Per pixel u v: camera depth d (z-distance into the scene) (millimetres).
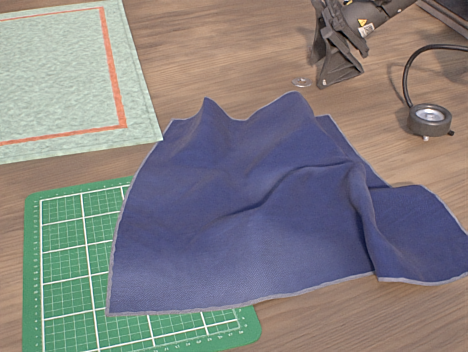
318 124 761
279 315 547
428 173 735
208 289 571
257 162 730
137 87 945
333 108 882
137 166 761
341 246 622
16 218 674
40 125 849
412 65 1011
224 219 638
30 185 729
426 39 1114
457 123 840
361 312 547
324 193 679
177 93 932
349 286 576
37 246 629
